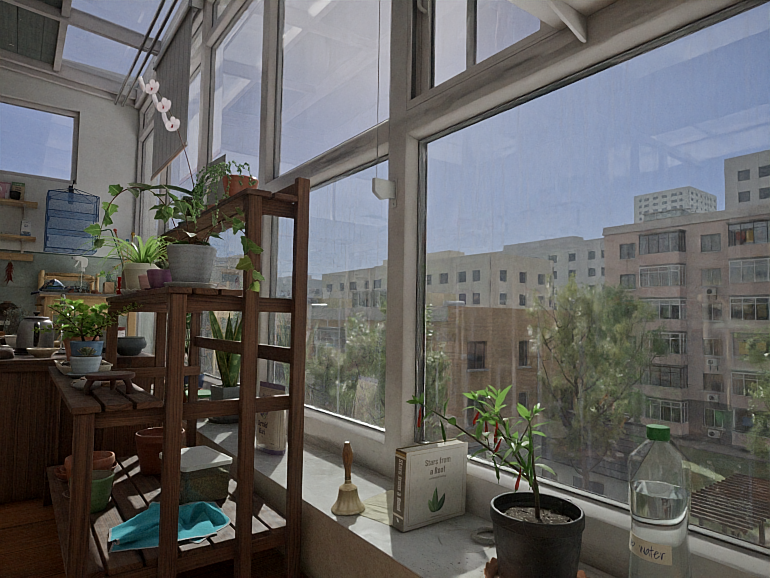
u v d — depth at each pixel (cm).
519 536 80.4
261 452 170.9
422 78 148.5
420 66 148.8
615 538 91.0
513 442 81.3
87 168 475.3
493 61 120.3
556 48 106.1
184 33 339.1
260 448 172.6
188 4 322.6
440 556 97.6
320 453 170.9
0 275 433.9
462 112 129.7
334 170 182.2
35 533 146.4
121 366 189.0
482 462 121.5
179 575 123.9
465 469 119.1
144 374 184.5
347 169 177.3
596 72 104.5
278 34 235.5
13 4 355.7
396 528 110.4
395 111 151.5
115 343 180.9
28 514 160.2
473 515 118.5
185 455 144.4
